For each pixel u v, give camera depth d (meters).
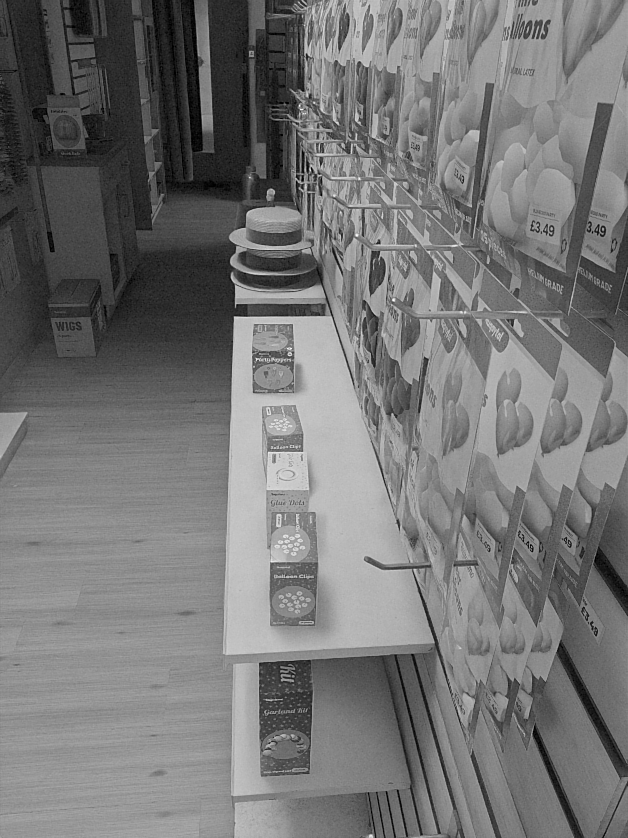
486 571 0.433
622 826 0.454
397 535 1.028
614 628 0.429
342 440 1.267
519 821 0.592
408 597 0.913
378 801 1.299
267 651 0.825
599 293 0.343
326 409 1.371
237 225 2.557
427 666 0.900
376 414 0.882
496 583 0.423
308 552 0.823
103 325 3.724
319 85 1.070
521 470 0.375
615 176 0.320
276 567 0.810
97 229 3.682
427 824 0.919
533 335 0.361
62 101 3.431
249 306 3.397
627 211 0.332
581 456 0.366
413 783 0.997
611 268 0.342
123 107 5.294
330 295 1.884
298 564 0.809
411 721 1.005
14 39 3.078
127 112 5.315
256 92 7.357
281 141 4.570
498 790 0.643
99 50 5.084
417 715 0.963
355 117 0.933
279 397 1.410
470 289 0.463
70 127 3.453
